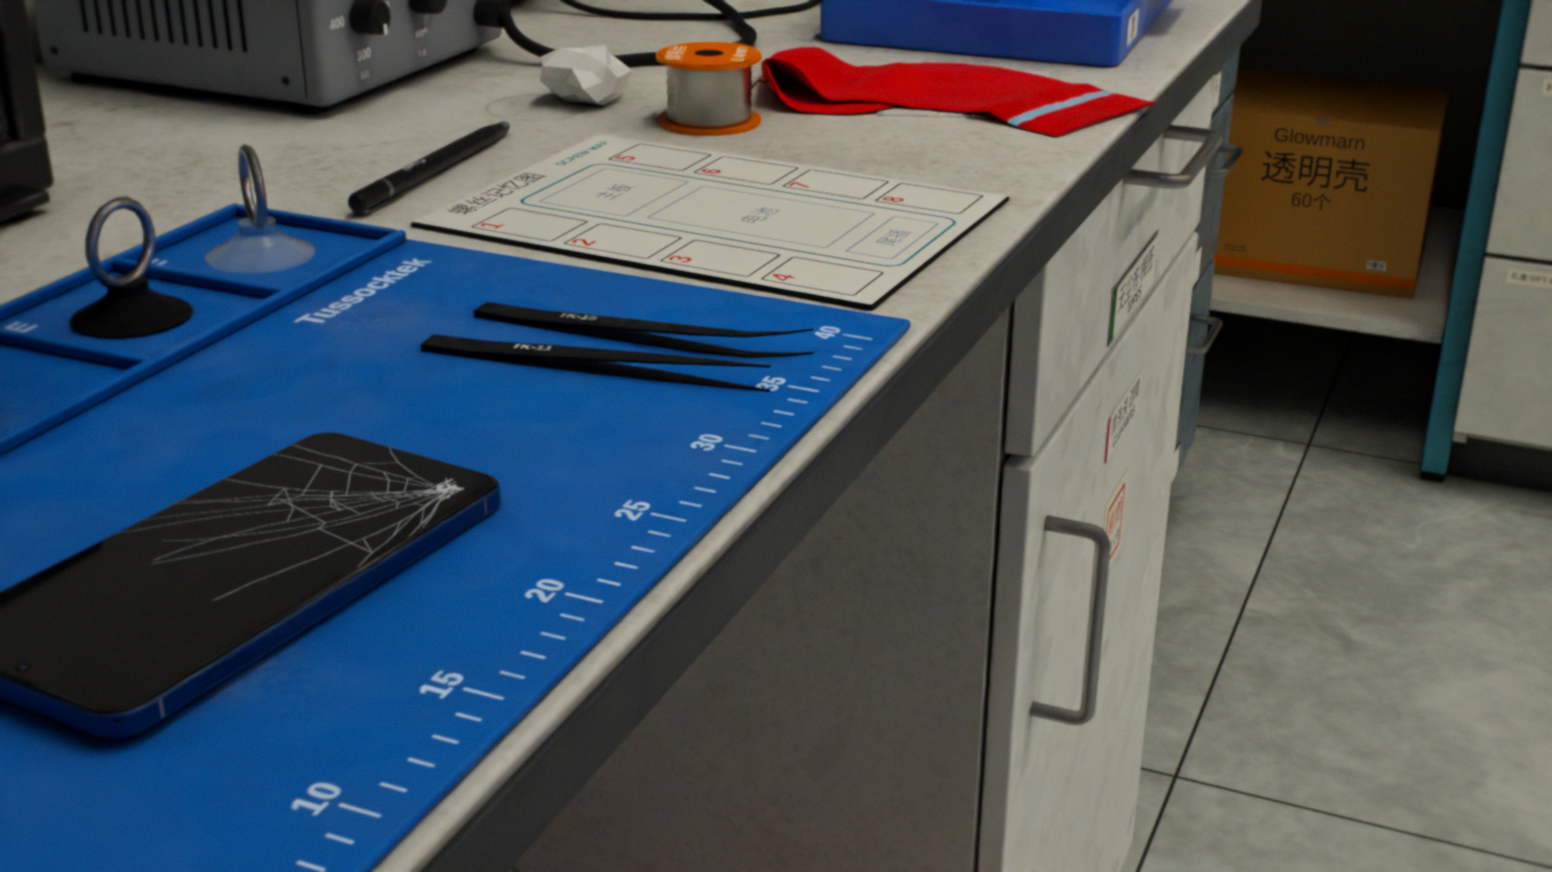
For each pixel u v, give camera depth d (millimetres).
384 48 949
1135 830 1674
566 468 558
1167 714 1844
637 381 618
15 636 449
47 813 403
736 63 891
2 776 415
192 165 848
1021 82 973
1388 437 2438
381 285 698
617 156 858
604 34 1092
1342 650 1956
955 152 877
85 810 404
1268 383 2597
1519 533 2198
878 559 1014
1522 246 2148
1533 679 1909
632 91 974
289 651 463
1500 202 2138
